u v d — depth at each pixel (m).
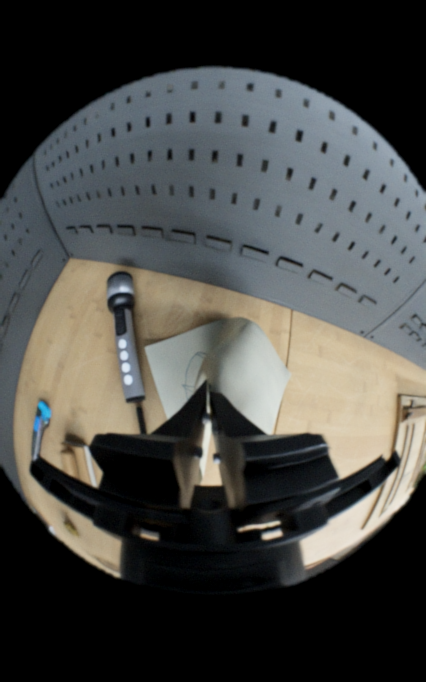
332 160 0.101
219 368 0.118
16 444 0.168
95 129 0.089
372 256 0.173
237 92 0.062
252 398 0.133
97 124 0.081
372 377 0.294
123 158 0.147
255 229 0.218
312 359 0.303
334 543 0.134
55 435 0.215
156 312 0.319
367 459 0.226
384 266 0.172
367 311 0.259
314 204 0.158
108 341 0.293
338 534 0.148
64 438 0.218
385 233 0.133
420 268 0.124
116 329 0.262
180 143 0.132
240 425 0.074
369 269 0.192
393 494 0.141
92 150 0.123
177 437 0.063
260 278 0.294
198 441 0.083
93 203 0.215
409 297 0.180
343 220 0.157
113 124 0.092
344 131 0.058
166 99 0.073
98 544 0.122
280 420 0.263
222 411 0.085
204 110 0.090
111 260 0.345
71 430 0.227
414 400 0.251
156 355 0.288
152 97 0.065
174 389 0.273
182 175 0.171
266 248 0.240
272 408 0.175
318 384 0.287
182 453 0.054
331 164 0.106
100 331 0.299
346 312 0.286
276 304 0.337
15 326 0.219
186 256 0.295
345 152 0.083
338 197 0.136
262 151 0.125
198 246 0.270
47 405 0.232
